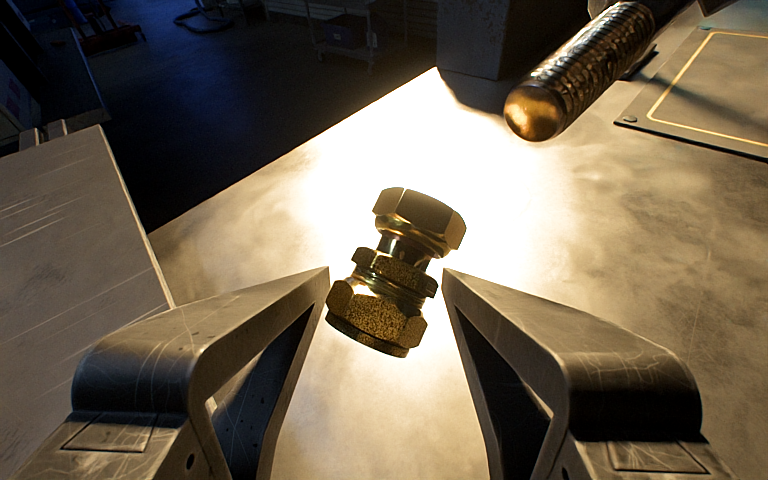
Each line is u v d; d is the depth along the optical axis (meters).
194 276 0.238
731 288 0.191
